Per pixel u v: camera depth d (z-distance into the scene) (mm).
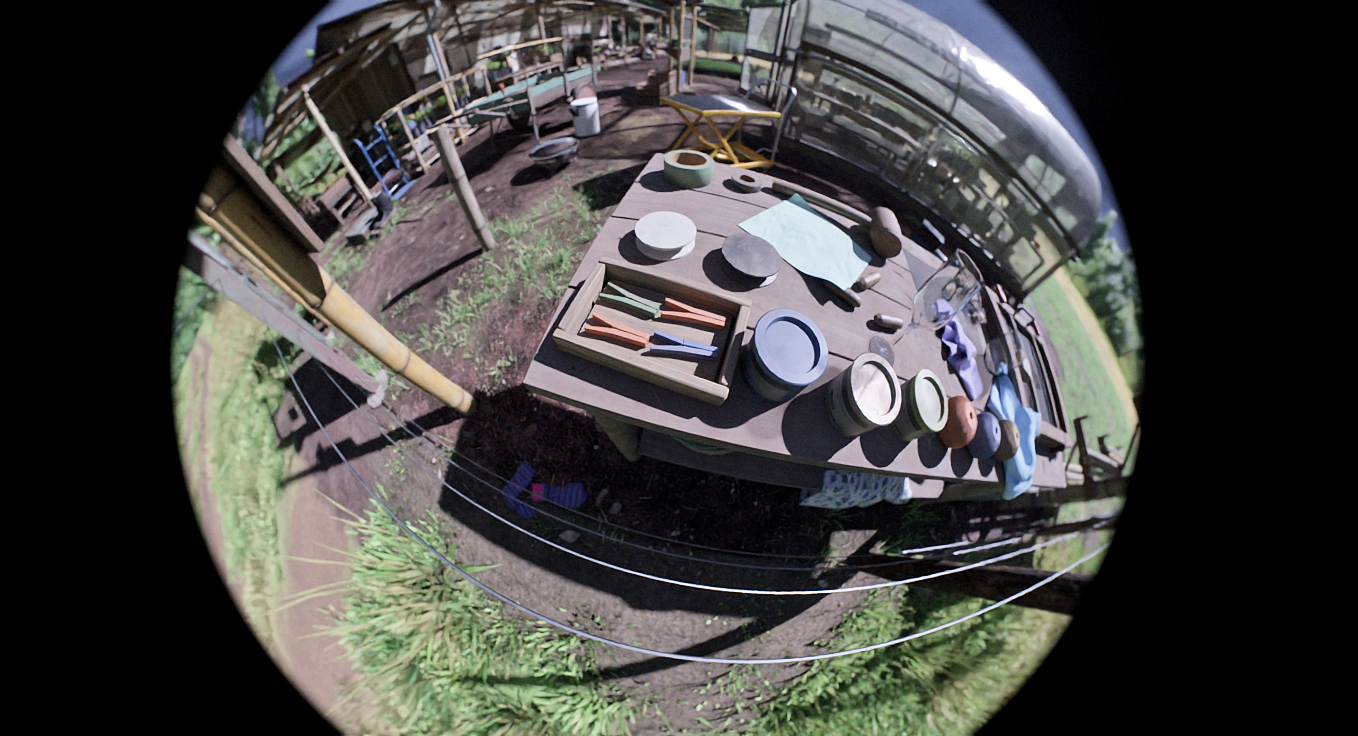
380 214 1852
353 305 436
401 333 1303
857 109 1506
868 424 260
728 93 3554
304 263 246
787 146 2155
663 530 951
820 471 825
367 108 2064
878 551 832
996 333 357
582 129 2202
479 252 1549
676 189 502
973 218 1790
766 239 441
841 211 460
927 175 1785
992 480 242
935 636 460
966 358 317
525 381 336
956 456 277
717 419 320
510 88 1975
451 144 847
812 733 365
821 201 470
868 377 277
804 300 391
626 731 445
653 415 322
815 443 306
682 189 502
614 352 314
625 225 451
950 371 344
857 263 434
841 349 358
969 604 514
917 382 267
